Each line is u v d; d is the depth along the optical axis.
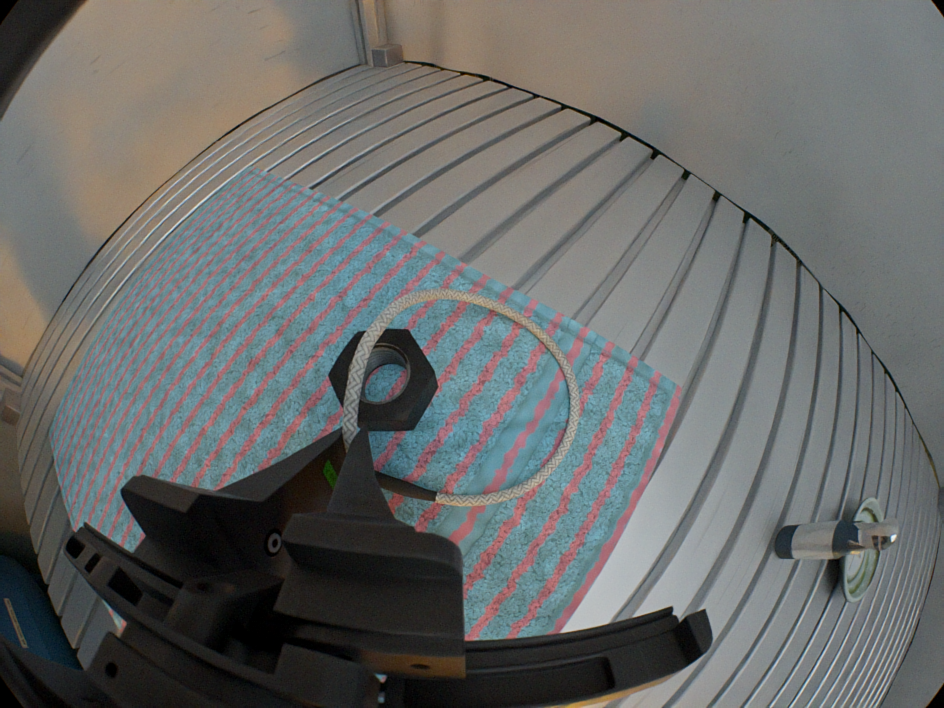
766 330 0.209
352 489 0.077
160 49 0.156
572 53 0.276
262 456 0.162
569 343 0.195
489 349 0.192
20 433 0.129
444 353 0.191
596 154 0.301
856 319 0.218
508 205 0.249
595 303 0.226
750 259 0.242
